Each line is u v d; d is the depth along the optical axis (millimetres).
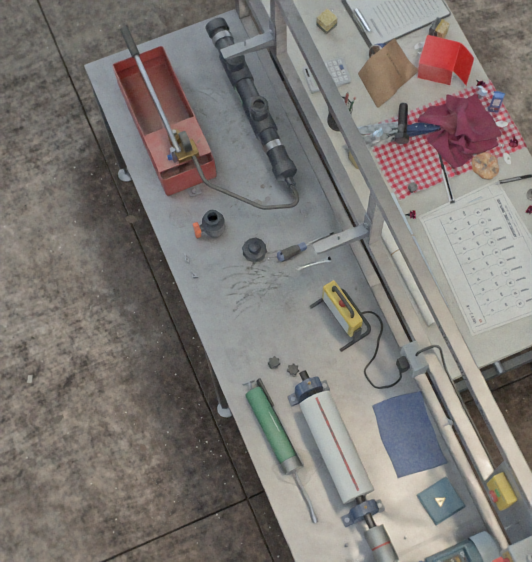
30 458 4348
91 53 4927
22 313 4538
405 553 3382
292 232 3716
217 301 3636
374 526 3303
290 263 3681
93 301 4557
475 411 4421
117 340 4504
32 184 4722
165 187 3687
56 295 4564
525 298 3624
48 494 4304
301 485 3413
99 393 4434
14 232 4652
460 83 3878
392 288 3381
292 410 3522
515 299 3622
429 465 3467
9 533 4255
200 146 3665
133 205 4695
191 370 4467
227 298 3640
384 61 3818
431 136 3800
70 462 4344
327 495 3437
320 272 3671
